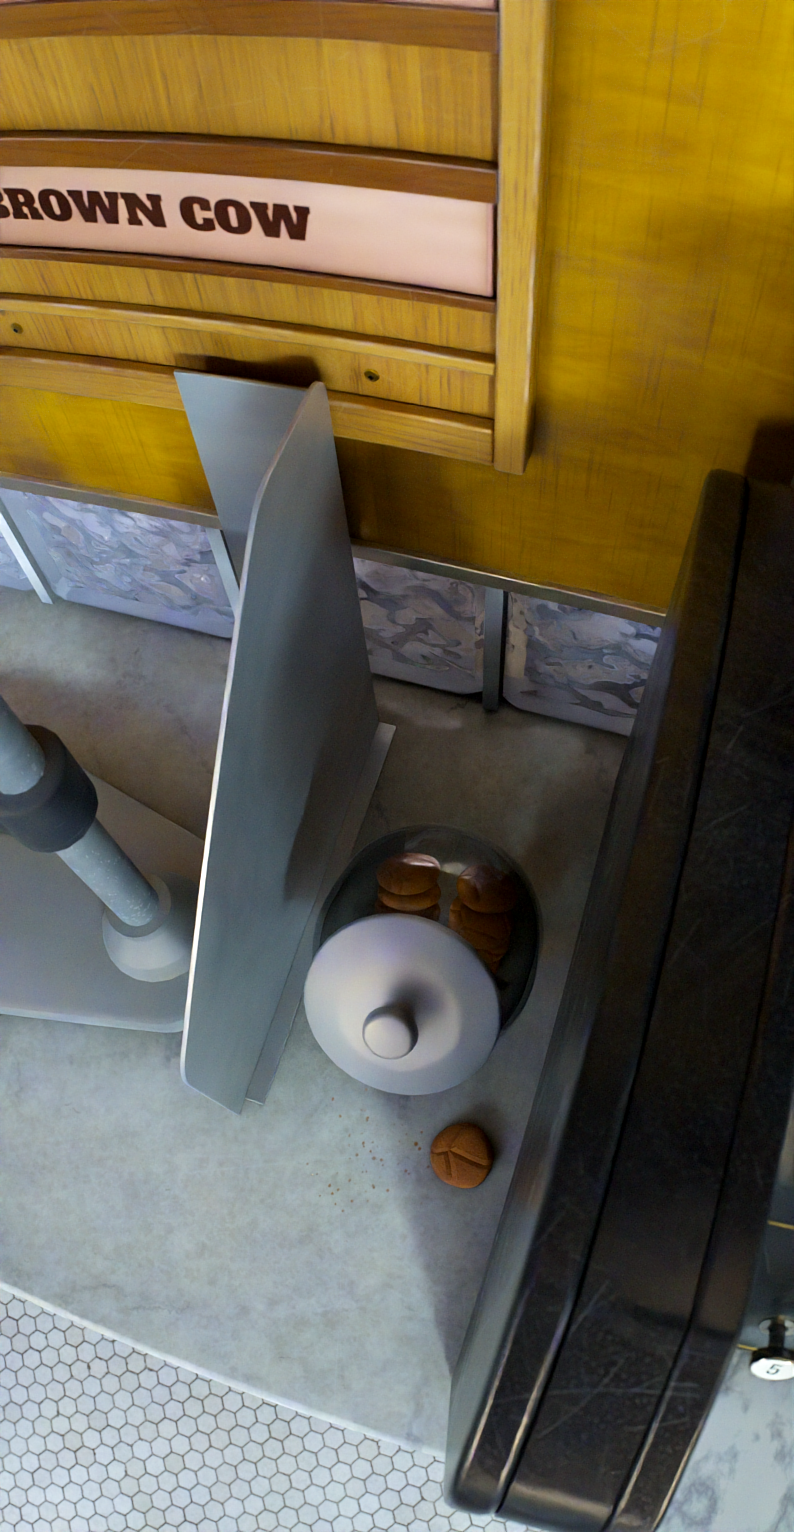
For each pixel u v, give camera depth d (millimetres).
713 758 295
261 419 433
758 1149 243
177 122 324
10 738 364
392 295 359
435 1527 1188
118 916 535
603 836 590
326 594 482
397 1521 1195
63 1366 1309
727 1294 228
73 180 352
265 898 507
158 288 401
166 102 317
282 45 287
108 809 618
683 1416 224
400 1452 1240
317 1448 1247
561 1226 239
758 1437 357
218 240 363
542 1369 231
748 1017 260
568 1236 237
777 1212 286
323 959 478
